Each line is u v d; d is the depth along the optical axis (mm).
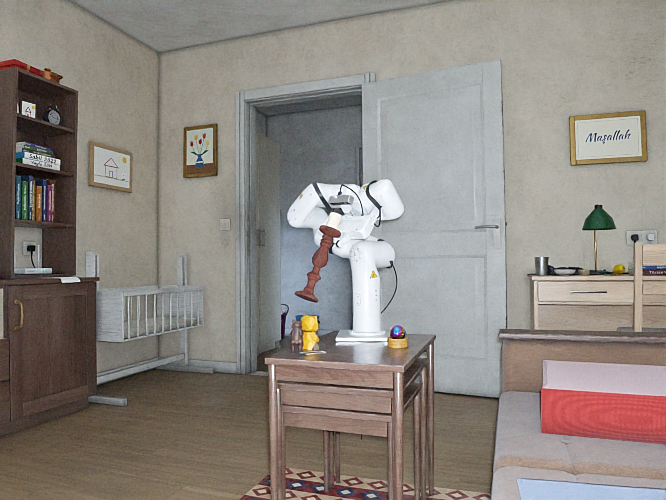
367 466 1989
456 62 3244
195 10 3356
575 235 2989
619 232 2908
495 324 2960
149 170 3911
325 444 1750
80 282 2738
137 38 3756
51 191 2783
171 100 3981
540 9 3076
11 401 2322
